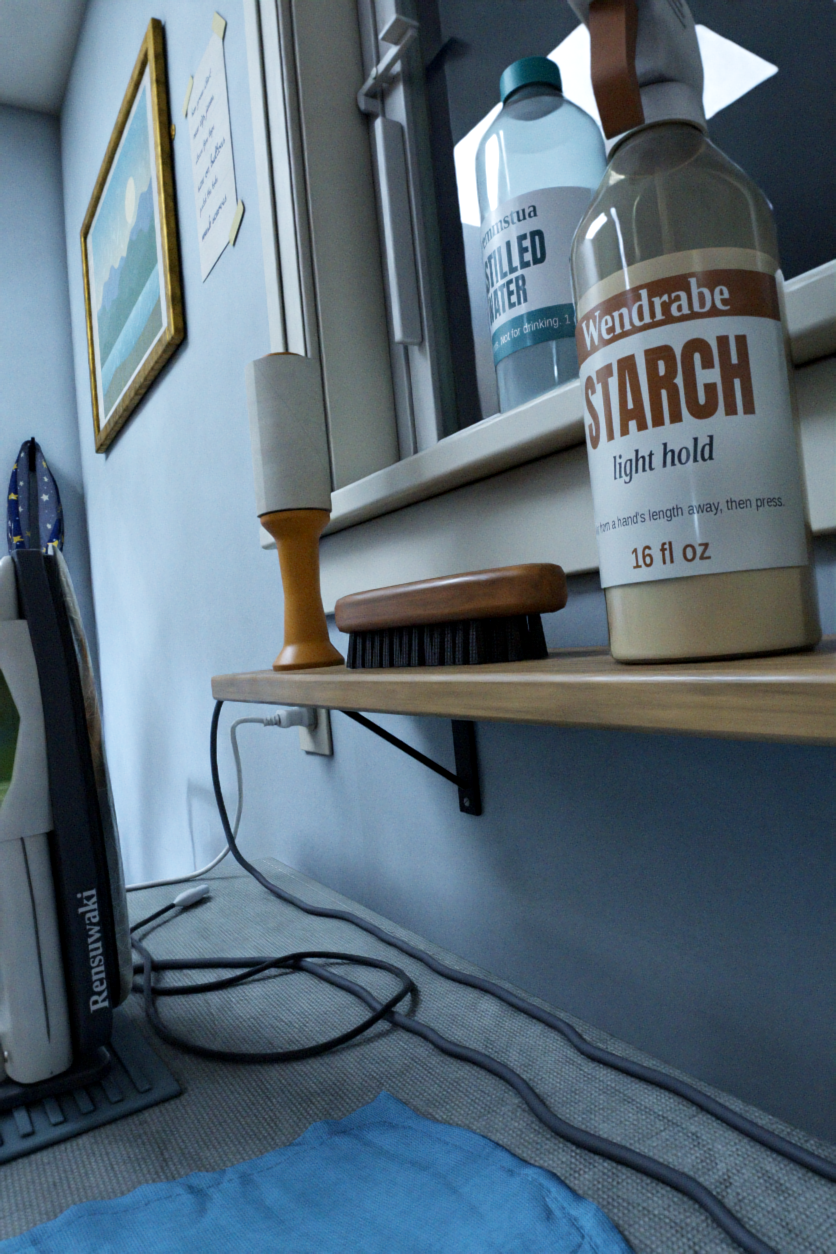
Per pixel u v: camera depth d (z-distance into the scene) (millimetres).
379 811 673
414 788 620
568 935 476
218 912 656
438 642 371
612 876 441
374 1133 335
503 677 270
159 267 1097
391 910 669
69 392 1804
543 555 451
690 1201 279
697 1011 395
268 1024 450
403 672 342
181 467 1105
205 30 909
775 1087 357
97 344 1507
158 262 1100
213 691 552
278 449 507
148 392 1235
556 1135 326
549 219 422
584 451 417
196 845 1190
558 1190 286
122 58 1262
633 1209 278
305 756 801
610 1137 321
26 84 1701
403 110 693
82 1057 400
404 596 380
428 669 348
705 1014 390
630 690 220
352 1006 464
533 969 508
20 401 1746
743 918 368
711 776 378
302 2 706
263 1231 282
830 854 328
